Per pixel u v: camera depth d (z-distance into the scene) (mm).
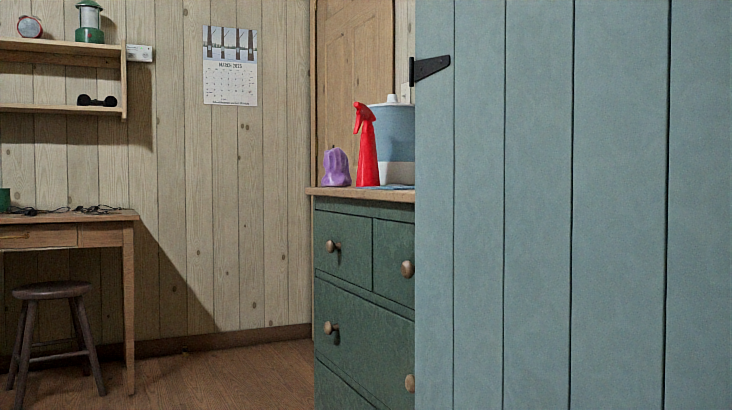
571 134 591
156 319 2986
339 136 2892
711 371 458
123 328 2843
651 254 506
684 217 476
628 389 531
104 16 2843
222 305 3117
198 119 3034
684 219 477
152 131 2947
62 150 2790
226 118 3092
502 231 695
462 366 778
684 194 476
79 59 2794
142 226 2944
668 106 490
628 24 524
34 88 2735
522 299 663
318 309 1776
